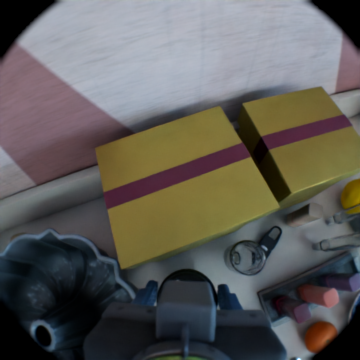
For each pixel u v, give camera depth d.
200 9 0.141
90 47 0.142
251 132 0.224
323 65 0.241
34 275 0.278
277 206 0.166
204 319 0.093
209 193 0.174
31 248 0.253
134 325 0.105
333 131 0.202
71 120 0.199
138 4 0.125
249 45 0.186
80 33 0.129
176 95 0.219
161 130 0.205
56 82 0.156
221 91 0.235
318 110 0.215
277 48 0.198
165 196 0.176
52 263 0.290
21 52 0.121
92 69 0.159
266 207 0.166
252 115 0.216
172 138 0.200
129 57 0.161
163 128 0.206
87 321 0.236
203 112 0.212
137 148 0.198
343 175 0.185
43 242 0.248
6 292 0.241
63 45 0.132
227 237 0.310
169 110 0.236
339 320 0.244
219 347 0.089
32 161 0.231
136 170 0.188
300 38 0.191
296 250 0.294
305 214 0.253
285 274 0.281
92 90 0.177
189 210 0.169
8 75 0.131
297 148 0.196
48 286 0.283
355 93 0.310
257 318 0.116
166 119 0.249
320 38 0.196
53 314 0.206
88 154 0.259
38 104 0.168
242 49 0.188
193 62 0.186
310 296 0.227
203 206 0.170
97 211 0.341
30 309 0.266
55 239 0.247
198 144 0.196
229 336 0.097
